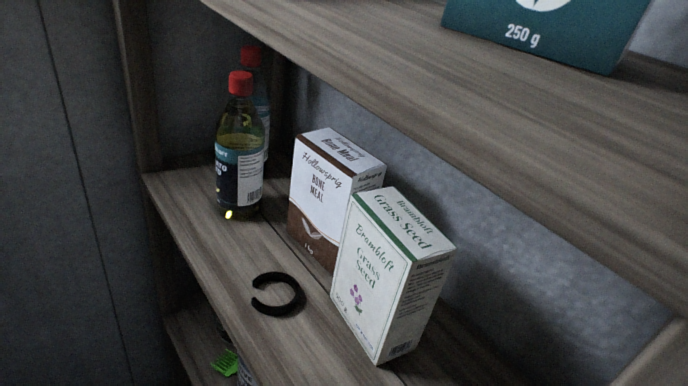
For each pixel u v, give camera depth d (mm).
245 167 653
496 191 166
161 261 926
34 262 809
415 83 204
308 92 819
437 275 461
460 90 205
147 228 889
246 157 643
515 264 534
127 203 857
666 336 133
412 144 628
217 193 699
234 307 568
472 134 169
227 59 812
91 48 667
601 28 264
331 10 312
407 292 451
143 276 986
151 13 690
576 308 482
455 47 275
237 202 688
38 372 961
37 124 682
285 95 892
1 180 696
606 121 201
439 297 640
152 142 761
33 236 780
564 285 487
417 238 452
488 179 168
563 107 208
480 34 309
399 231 458
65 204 782
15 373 925
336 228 597
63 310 908
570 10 270
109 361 1075
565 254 477
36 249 797
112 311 990
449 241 456
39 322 889
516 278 538
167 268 948
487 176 168
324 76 239
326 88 768
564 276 484
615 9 256
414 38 279
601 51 269
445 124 178
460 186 575
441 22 322
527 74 248
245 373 787
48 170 731
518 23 291
